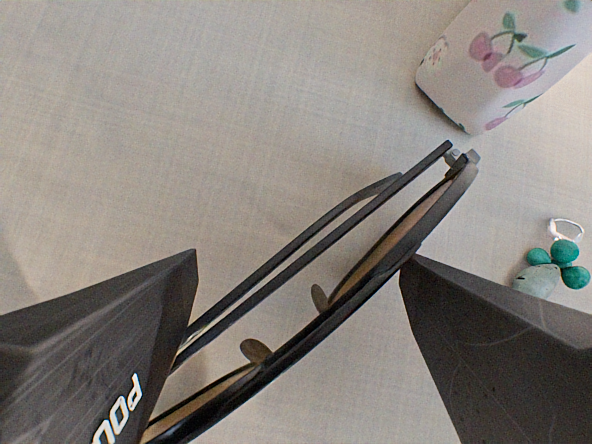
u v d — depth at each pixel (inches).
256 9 6.00
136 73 5.50
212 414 2.93
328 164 5.68
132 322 2.68
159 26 5.69
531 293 5.39
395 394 5.18
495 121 5.36
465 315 2.80
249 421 4.84
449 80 5.09
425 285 3.38
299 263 3.87
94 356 2.28
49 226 4.92
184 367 4.85
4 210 4.87
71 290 4.82
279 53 5.91
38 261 4.82
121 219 5.08
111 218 5.06
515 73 4.35
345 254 5.46
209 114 5.55
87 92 5.33
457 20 5.01
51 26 5.44
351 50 6.12
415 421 5.16
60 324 2.08
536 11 3.79
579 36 3.90
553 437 2.04
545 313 2.33
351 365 5.17
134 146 5.29
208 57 5.72
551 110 6.50
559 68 4.45
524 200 6.08
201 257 5.14
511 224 5.96
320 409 5.00
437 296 3.19
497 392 2.48
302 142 5.68
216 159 5.43
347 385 5.11
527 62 4.17
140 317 2.78
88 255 4.93
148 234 5.09
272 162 5.55
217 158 5.44
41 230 4.90
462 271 3.25
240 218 5.32
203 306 5.02
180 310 3.47
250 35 5.89
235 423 4.81
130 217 5.10
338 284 5.08
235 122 5.58
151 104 5.44
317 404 5.01
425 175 5.89
